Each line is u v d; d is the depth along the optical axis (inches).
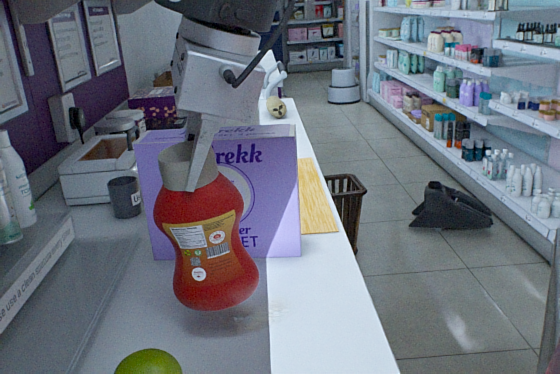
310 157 50.26
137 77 89.25
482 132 156.04
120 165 40.78
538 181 106.14
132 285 29.51
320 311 25.78
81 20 60.90
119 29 75.74
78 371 22.73
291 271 29.76
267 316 25.69
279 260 31.11
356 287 27.65
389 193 134.02
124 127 54.82
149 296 28.25
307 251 31.96
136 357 19.62
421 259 100.16
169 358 19.83
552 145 122.06
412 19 189.51
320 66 361.55
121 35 76.60
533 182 107.03
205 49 15.36
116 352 23.81
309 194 40.85
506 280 90.99
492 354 73.09
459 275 93.65
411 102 181.32
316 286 28.03
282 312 25.93
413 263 98.91
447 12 141.20
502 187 112.96
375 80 229.42
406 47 182.68
